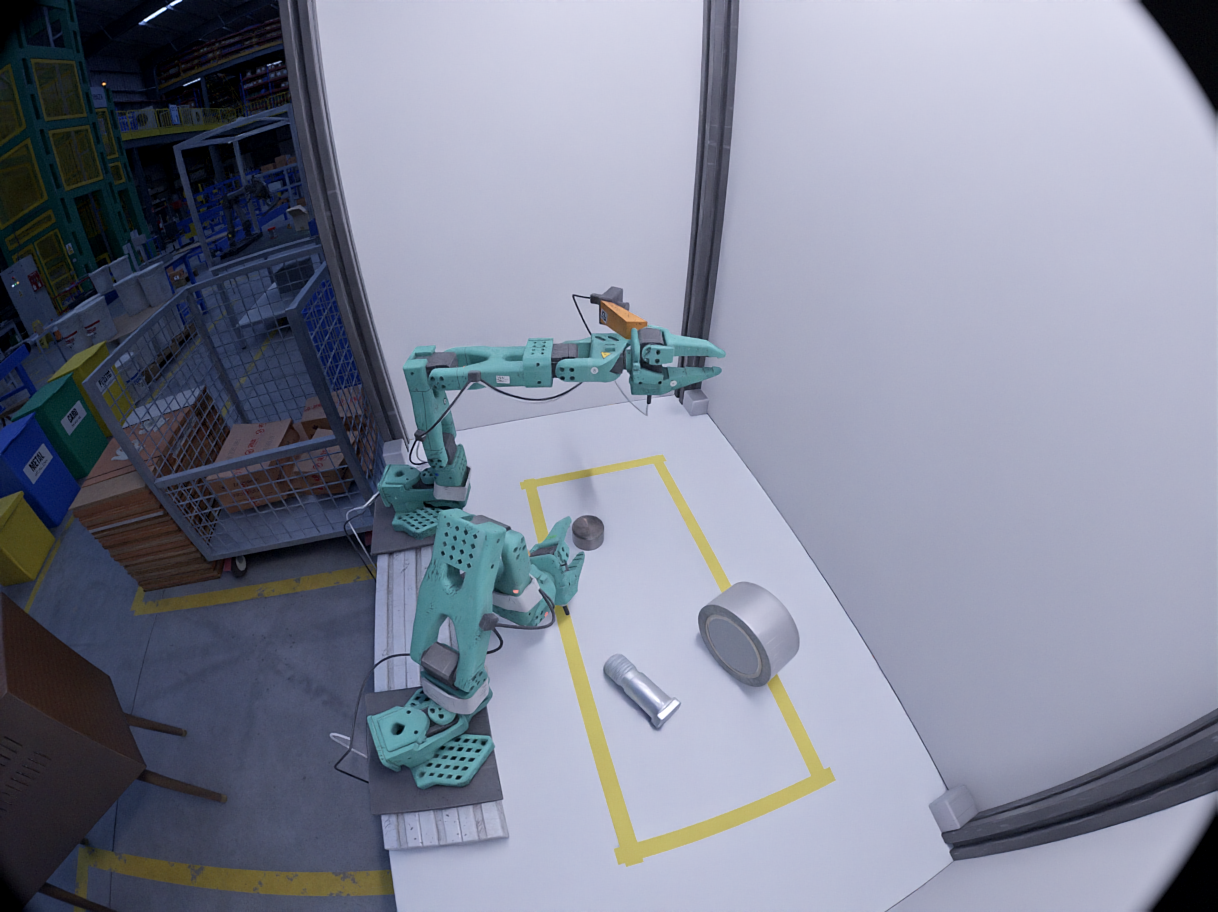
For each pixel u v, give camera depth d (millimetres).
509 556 338
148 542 1256
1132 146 109
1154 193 108
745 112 505
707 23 446
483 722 409
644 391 473
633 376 451
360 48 387
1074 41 108
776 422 644
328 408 1161
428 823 331
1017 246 230
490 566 319
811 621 531
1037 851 175
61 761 417
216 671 1187
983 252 263
